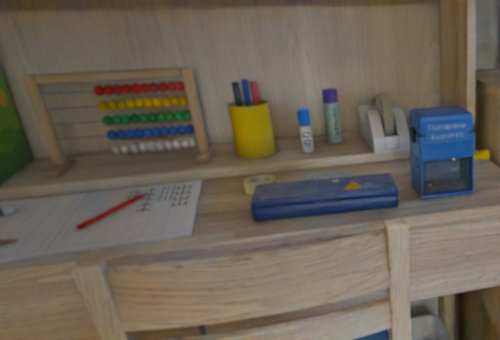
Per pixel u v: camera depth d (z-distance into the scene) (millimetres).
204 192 951
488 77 1185
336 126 1157
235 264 653
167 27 1064
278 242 790
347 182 897
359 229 821
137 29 1050
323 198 837
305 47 1157
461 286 943
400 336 813
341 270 709
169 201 901
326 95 1126
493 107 1097
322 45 1166
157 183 994
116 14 1030
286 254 669
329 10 1142
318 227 807
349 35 1175
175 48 1083
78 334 769
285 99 1188
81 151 1107
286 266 675
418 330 1427
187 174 1004
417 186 918
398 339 815
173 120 1136
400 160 1115
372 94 1243
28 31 999
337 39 1170
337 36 1168
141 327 664
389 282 753
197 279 649
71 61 1038
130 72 976
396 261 738
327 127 1159
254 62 1138
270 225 816
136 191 948
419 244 882
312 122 1227
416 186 925
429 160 876
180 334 817
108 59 1056
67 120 1077
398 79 1247
